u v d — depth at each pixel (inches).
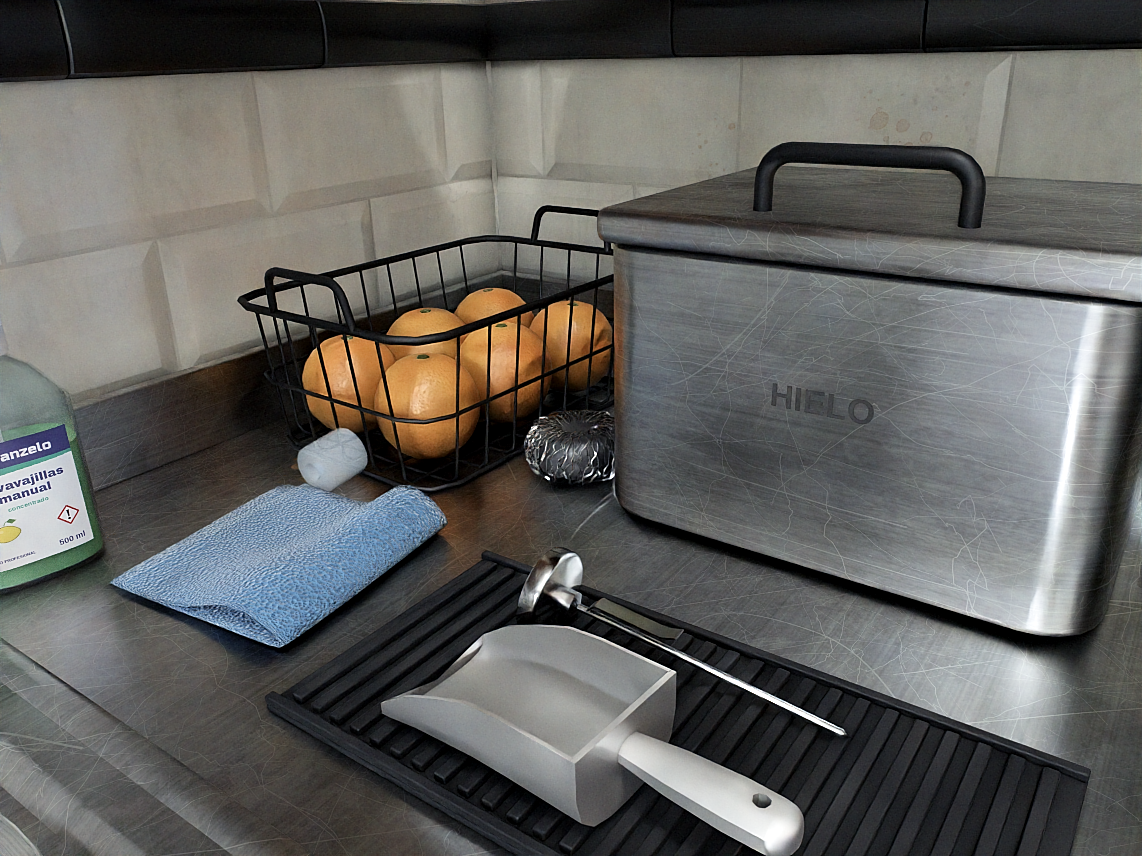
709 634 16.98
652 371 19.79
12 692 16.29
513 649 15.87
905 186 20.79
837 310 16.91
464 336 27.93
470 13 32.43
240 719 15.61
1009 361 15.44
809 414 17.94
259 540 20.78
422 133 32.04
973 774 13.59
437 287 34.30
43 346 23.05
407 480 23.49
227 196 26.37
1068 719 15.08
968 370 15.89
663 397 19.85
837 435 17.74
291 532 21.08
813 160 17.30
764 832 11.29
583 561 20.11
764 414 18.53
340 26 27.99
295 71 27.51
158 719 15.67
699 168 30.46
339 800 13.86
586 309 28.33
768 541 19.48
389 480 23.85
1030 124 24.44
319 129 28.48
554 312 28.17
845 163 17.00
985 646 16.94
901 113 26.22
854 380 17.17
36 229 22.36
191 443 25.95
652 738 12.84
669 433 20.07
